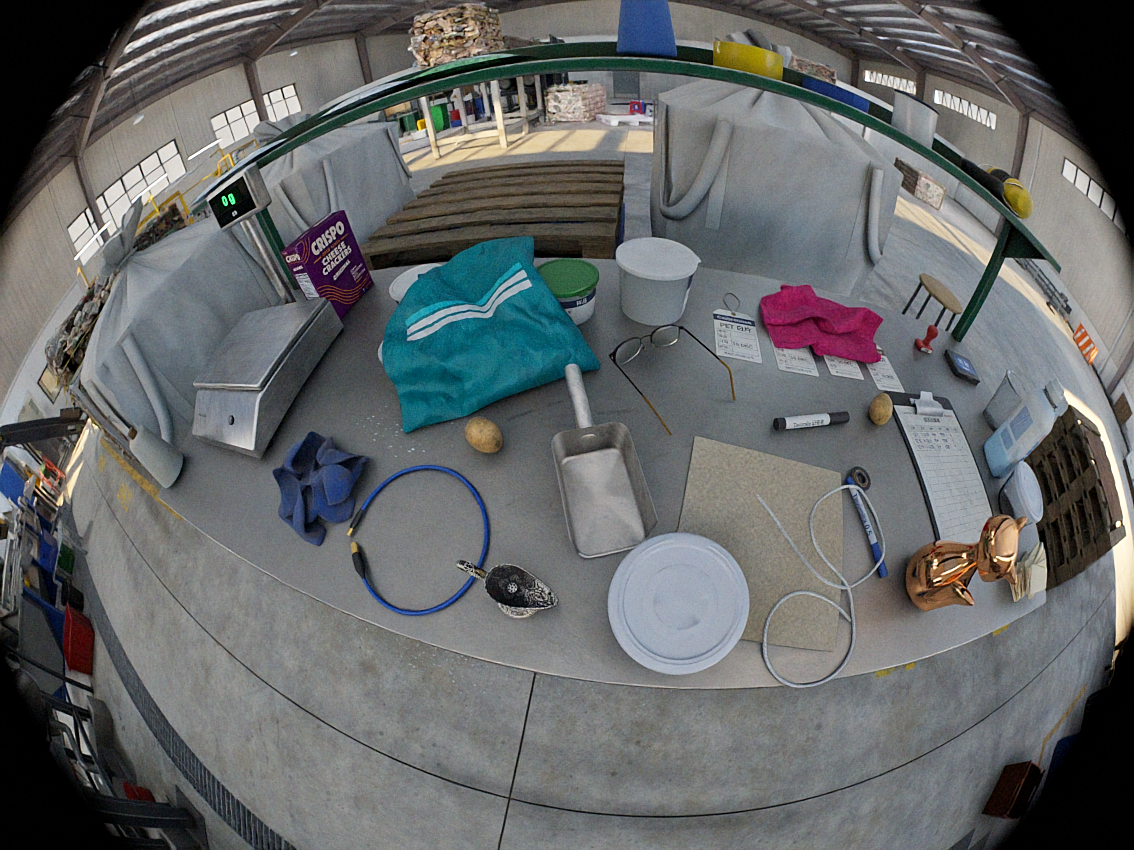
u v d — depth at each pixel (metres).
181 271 0.627
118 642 0.802
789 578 0.341
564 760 0.832
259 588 1.176
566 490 0.433
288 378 0.536
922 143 0.199
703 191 0.946
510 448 0.476
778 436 0.451
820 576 0.331
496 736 0.887
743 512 0.393
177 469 0.488
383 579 0.384
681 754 0.804
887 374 0.498
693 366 0.533
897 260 2.434
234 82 5.457
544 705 0.945
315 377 0.605
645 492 0.379
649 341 0.570
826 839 0.431
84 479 1.753
